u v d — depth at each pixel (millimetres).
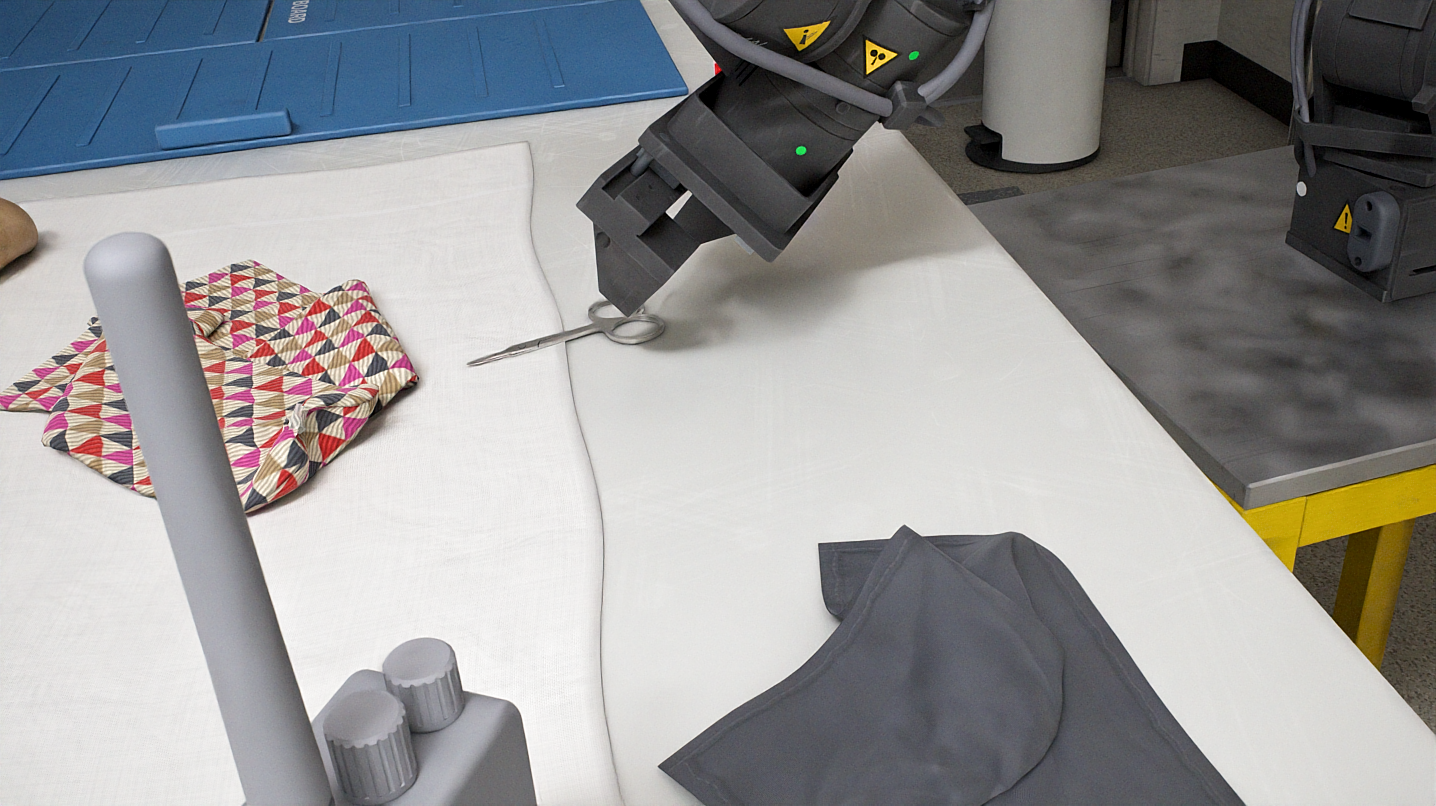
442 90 933
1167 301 867
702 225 651
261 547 512
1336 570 1855
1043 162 3054
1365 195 830
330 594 486
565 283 685
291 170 841
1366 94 864
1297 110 856
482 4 1110
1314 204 892
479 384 604
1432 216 823
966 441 544
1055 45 2924
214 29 1095
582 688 437
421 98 921
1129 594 460
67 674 459
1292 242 918
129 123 915
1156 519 494
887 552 427
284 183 819
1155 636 442
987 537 484
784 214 545
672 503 521
